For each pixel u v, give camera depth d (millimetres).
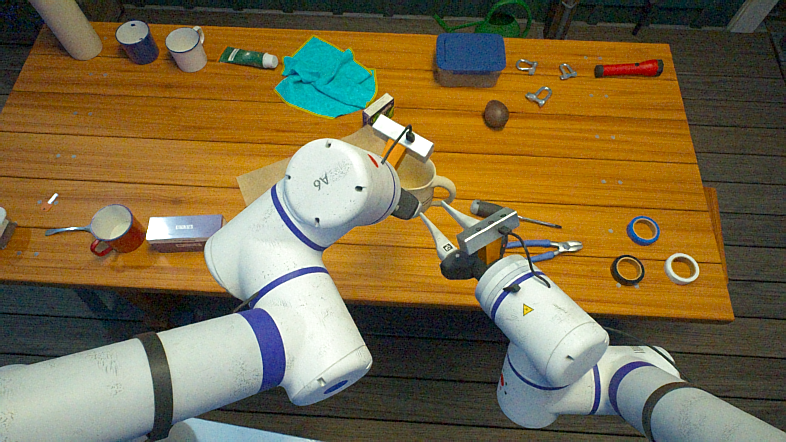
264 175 1267
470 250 708
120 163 1286
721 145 2209
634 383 666
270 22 2542
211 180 1263
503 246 797
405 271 1156
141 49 1379
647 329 1864
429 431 1719
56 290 1943
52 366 417
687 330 1861
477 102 1363
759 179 2134
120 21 2552
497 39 1350
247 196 1242
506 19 2347
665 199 1232
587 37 2485
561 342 638
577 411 745
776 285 1933
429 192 893
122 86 1394
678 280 1125
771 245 2005
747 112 2283
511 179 1259
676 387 601
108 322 1887
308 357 533
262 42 1461
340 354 537
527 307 678
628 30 2504
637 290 1133
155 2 2579
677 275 1128
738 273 1955
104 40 1468
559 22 2340
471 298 1128
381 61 1427
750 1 2347
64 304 1919
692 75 2378
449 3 2478
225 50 1445
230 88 1389
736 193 2105
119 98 1376
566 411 745
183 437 1011
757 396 1760
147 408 437
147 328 1845
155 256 1176
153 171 1276
